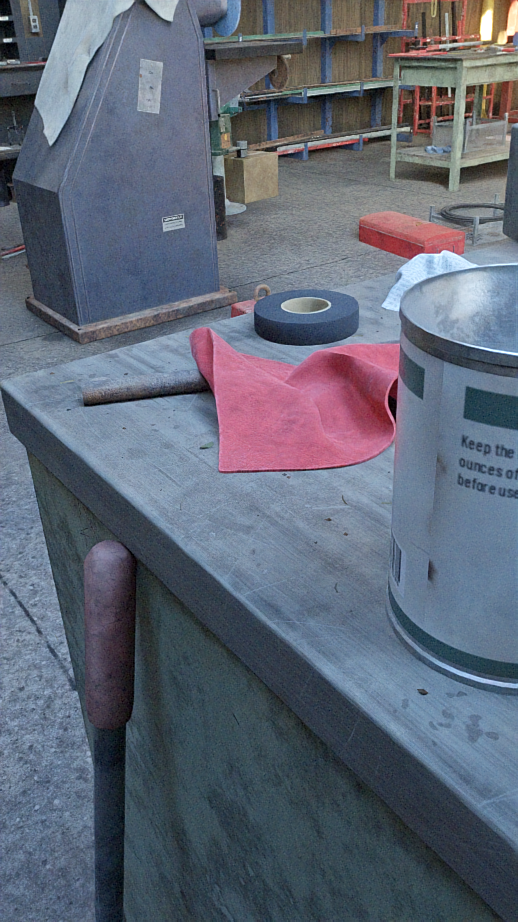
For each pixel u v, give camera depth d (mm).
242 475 465
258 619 360
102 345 3428
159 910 772
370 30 7505
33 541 2162
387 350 563
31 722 1605
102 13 3153
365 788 345
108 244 3398
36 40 6137
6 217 5748
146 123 3291
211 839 556
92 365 622
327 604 362
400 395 299
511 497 269
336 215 5358
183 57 3275
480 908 300
